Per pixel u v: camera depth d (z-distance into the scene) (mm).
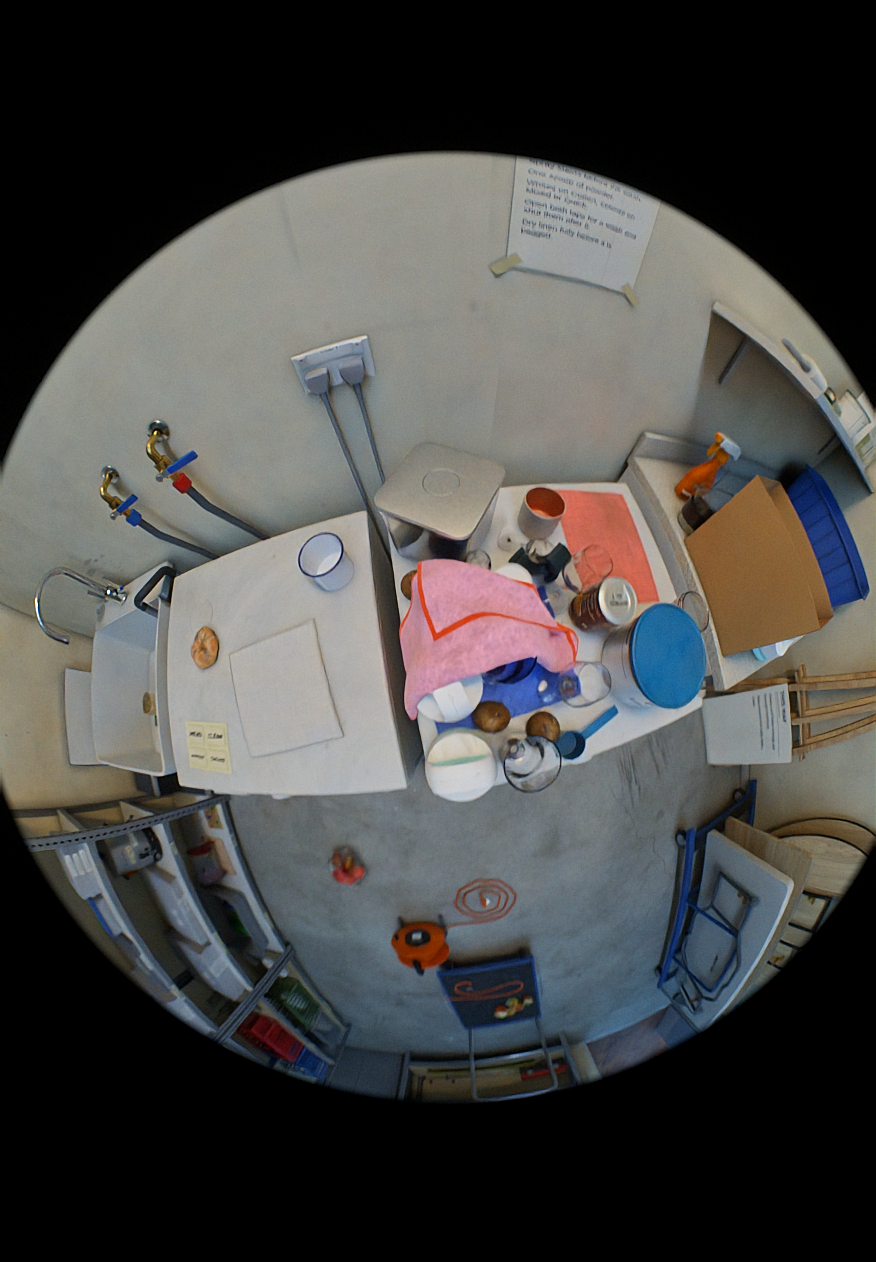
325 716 467
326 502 611
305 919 969
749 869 465
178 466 280
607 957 831
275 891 1013
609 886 1020
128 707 629
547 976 824
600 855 1083
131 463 256
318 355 264
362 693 487
